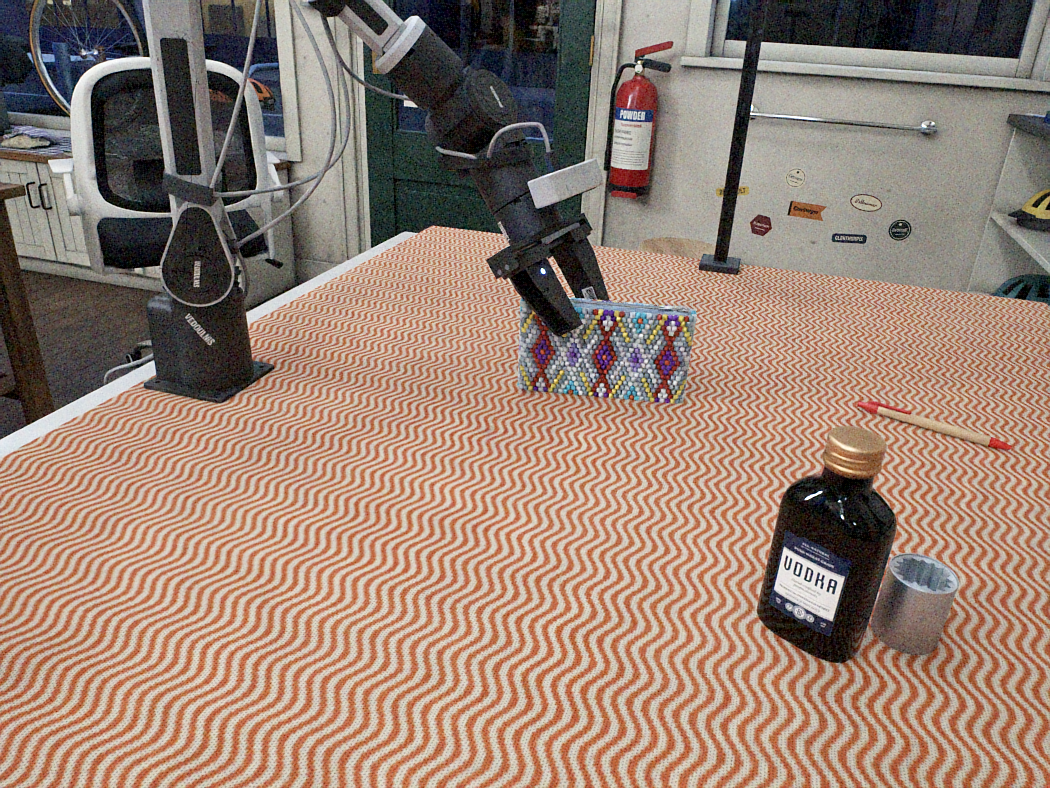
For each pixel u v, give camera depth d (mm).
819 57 2705
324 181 3329
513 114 733
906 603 466
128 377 784
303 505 591
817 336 975
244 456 651
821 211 2776
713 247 2737
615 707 431
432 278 1114
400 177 3216
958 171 2595
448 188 3186
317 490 611
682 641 479
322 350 861
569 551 556
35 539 538
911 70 2617
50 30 3542
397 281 1094
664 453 690
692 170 2855
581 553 554
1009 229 2340
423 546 553
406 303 1013
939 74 2472
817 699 442
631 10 2699
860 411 786
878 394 825
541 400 774
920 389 842
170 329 736
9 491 589
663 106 2795
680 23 2669
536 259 710
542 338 767
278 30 3100
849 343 958
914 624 468
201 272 689
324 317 953
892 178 2664
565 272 784
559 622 490
